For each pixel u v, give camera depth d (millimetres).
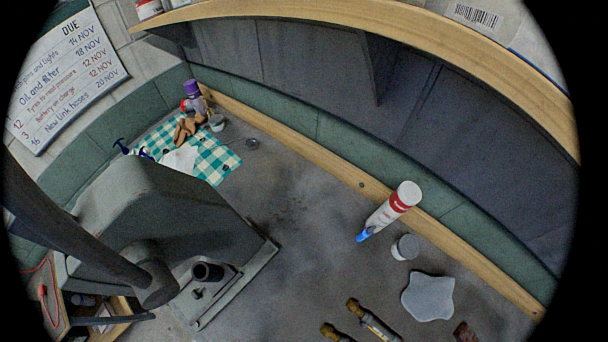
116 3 357
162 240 157
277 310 391
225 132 759
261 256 448
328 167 600
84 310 703
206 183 250
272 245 465
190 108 828
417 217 444
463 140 250
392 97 310
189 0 254
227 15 139
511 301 276
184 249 196
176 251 185
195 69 817
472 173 269
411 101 286
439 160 317
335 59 336
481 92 178
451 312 278
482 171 248
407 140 350
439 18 53
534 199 169
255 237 378
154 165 163
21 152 279
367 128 409
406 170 404
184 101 814
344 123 451
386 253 458
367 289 408
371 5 70
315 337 347
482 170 247
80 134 529
